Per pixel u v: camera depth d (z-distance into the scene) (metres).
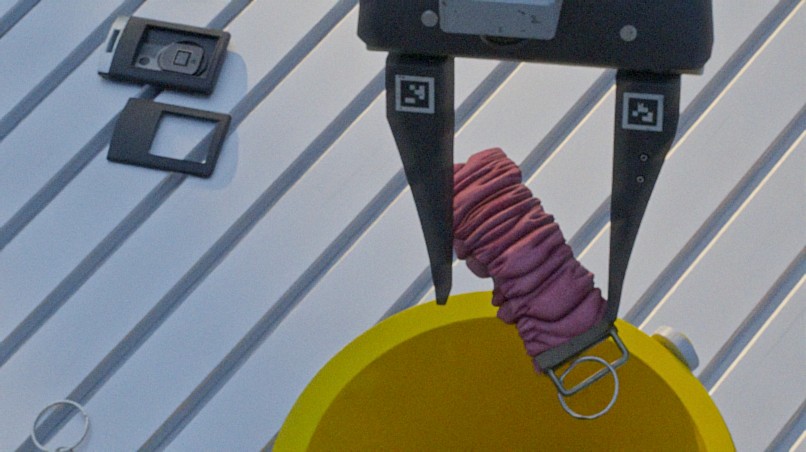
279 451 0.959
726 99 1.243
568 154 1.231
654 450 1.011
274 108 1.262
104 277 1.212
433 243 0.844
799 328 1.165
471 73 1.265
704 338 1.166
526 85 1.258
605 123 1.240
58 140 1.261
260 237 1.218
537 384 1.026
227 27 1.295
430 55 0.815
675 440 0.984
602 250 1.198
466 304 0.990
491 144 1.239
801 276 1.194
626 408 1.007
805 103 1.238
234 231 1.226
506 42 0.730
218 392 1.170
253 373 1.174
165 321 1.195
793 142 1.239
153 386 1.175
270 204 1.243
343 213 1.222
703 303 1.176
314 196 1.229
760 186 1.212
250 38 1.289
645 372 0.974
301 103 1.263
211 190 1.236
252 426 1.158
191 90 1.266
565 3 0.782
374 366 0.982
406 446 1.043
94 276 1.213
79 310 1.202
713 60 1.257
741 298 1.176
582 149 1.233
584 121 1.242
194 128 1.259
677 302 1.178
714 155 1.224
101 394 1.174
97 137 1.262
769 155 1.229
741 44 1.262
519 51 0.794
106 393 1.174
